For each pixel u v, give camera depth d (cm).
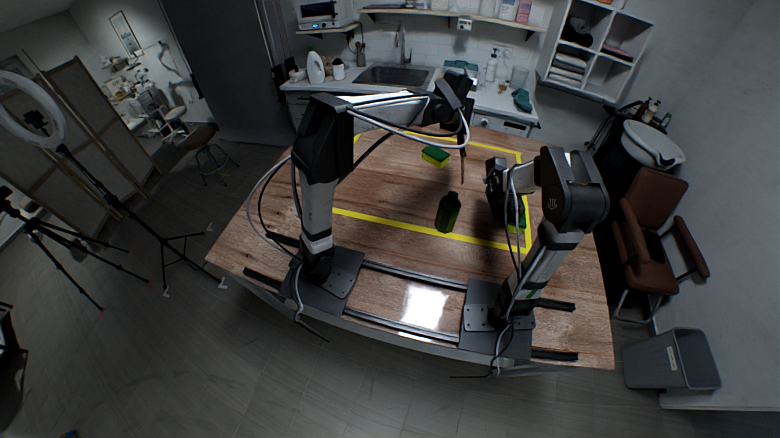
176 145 275.8
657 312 111.5
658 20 84.9
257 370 119.6
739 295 60.7
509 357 47.9
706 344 68.0
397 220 78.4
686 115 106.2
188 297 147.4
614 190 144.5
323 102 32.2
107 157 162.9
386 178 90.9
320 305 58.5
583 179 30.3
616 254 120.4
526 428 93.4
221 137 279.9
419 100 41.3
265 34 161.8
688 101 103.6
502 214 68.0
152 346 120.5
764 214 54.8
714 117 84.1
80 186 149.4
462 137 65.2
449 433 97.3
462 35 148.5
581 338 49.9
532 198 82.7
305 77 167.7
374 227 76.9
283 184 90.9
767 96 52.1
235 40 170.8
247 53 180.0
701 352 69.2
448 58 166.0
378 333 115.9
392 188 87.5
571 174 29.0
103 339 117.0
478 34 144.0
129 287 148.2
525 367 82.8
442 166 93.8
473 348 50.2
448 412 104.9
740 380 48.2
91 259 163.8
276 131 251.5
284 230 76.9
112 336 119.8
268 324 139.0
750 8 51.7
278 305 115.2
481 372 117.6
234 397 107.6
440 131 110.8
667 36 88.0
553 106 163.7
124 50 228.9
